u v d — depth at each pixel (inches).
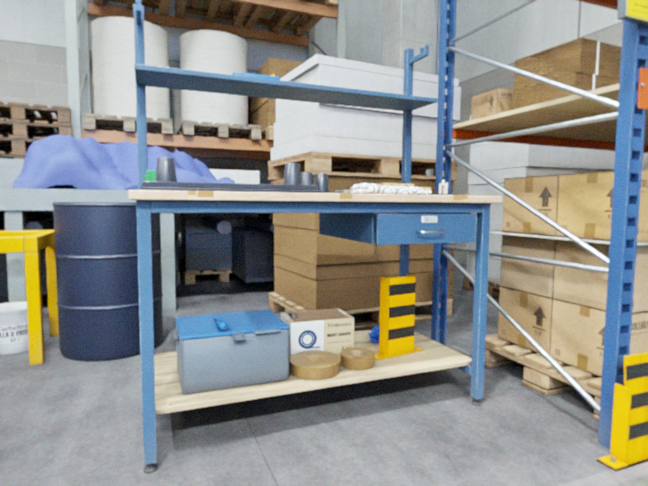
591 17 179.41
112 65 177.08
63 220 93.68
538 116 83.01
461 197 69.15
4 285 136.69
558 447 63.20
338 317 81.01
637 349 72.14
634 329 71.49
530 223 86.79
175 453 60.94
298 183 64.39
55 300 112.46
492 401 77.78
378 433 66.66
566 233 69.28
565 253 79.75
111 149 149.78
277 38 232.51
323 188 78.92
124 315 96.58
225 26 222.33
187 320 70.75
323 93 79.78
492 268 164.15
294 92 79.22
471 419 71.22
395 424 69.42
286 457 60.19
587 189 75.51
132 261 96.97
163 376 69.53
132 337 98.04
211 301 154.42
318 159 110.98
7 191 120.30
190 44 190.39
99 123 183.71
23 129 156.73
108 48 176.55
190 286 181.54
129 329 97.47
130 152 145.98
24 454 60.42
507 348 88.78
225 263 190.39
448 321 130.54
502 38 223.77
